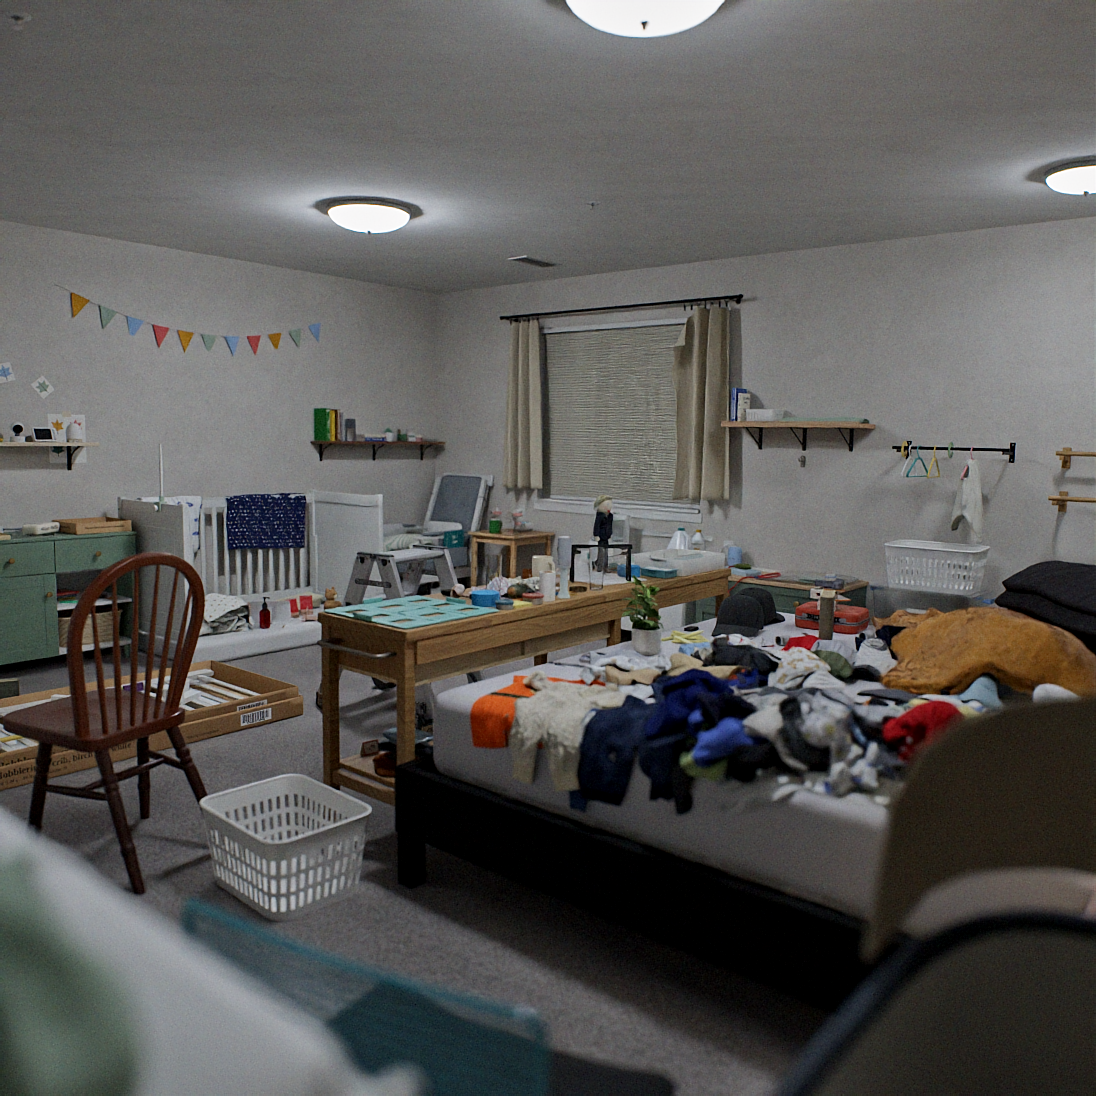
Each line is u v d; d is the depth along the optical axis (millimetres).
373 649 2925
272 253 5923
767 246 5456
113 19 2556
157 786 3473
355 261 6161
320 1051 512
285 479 6590
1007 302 4839
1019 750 997
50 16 2538
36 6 2477
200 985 561
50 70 2926
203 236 5429
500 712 2535
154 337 5770
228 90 3091
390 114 3309
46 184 4303
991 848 1076
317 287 6651
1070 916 1062
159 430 5849
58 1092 423
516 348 6851
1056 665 2618
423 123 3401
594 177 4076
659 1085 1190
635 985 2261
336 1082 504
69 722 2834
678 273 6078
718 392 5856
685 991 2239
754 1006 2182
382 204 4548
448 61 2828
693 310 6029
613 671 2759
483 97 3129
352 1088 548
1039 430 4791
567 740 2354
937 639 2903
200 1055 504
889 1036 947
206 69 2912
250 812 2862
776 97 3076
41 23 2583
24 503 5273
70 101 3205
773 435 5743
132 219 5008
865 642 3109
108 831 3072
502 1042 870
